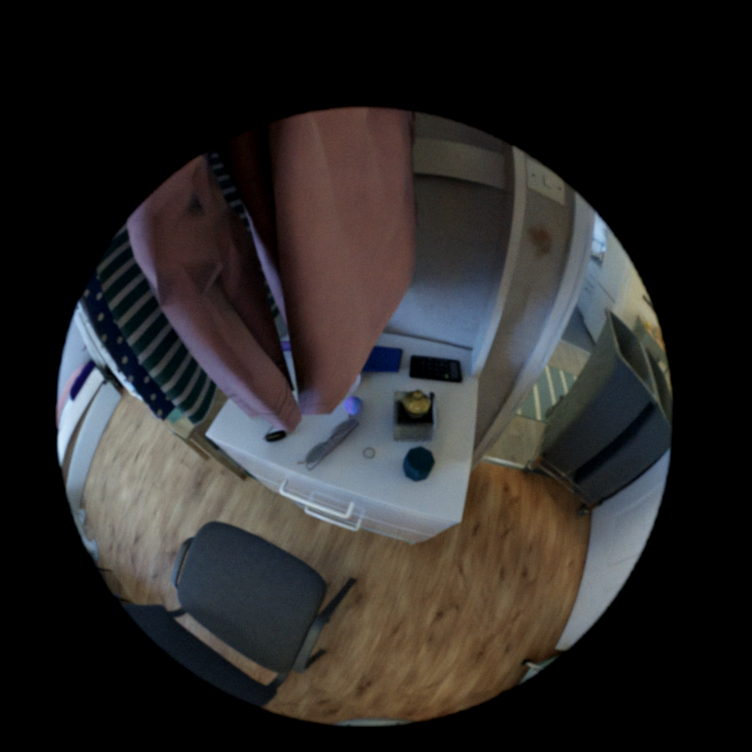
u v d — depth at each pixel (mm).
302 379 148
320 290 113
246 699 161
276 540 1033
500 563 880
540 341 463
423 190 307
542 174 141
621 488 746
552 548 855
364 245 195
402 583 894
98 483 1171
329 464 431
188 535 1024
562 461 869
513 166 135
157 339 171
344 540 1027
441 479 400
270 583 544
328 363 151
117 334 156
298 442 461
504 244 286
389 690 541
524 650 534
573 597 632
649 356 440
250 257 88
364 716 398
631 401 423
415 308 556
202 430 880
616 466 588
